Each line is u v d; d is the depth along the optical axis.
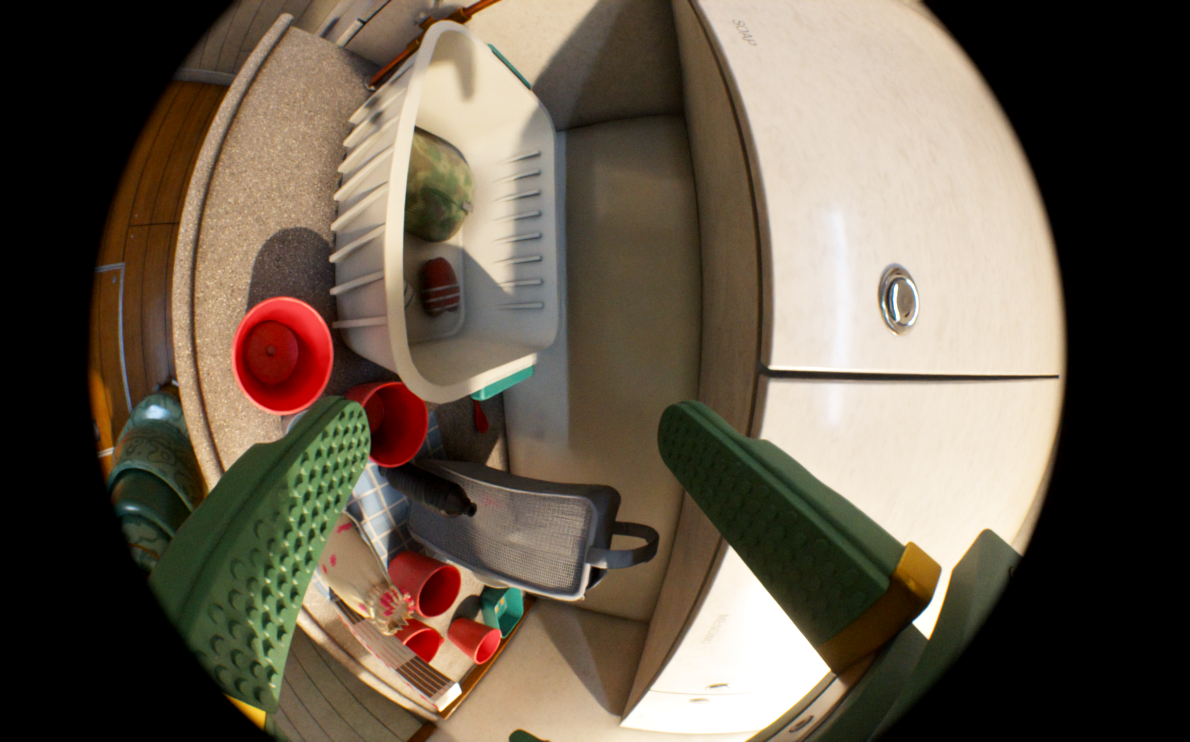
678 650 0.155
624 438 0.558
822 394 0.107
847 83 0.060
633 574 0.596
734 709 0.134
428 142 0.301
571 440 0.603
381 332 0.208
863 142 0.071
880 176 0.072
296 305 0.168
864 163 0.075
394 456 0.288
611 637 0.560
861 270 0.090
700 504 0.059
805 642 0.105
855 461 0.099
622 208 0.498
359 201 0.209
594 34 0.233
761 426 0.122
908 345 0.080
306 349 0.215
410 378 0.197
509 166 0.434
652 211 0.479
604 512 0.345
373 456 0.254
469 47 0.187
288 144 0.147
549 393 0.607
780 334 0.113
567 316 0.568
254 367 0.163
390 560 0.313
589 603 0.669
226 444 0.120
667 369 0.510
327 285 0.256
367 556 0.204
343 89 0.179
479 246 0.477
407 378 0.194
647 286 0.503
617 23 0.207
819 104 0.077
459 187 0.369
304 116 0.148
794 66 0.074
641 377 0.530
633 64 0.296
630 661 0.463
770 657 0.119
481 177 0.451
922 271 0.069
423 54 0.133
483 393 0.289
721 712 0.143
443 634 0.368
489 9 0.166
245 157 0.099
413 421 0.330
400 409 0.337
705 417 0.067
